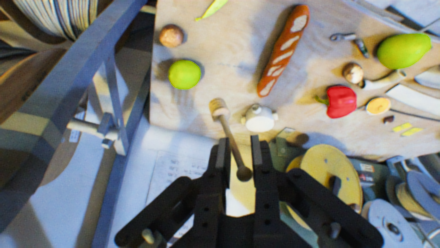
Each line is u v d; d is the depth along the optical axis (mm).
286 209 553
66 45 777
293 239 77
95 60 225
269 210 88
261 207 90
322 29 344
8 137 138
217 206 95
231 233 86
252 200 656
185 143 702
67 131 413
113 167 529
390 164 802
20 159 132
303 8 298
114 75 323
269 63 414
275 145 667
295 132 661
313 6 309
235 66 451
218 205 96
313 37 363
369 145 703
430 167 1079
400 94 446
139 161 620
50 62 298
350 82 413
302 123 614
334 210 83
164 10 345
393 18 885
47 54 286
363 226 71
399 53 299
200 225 87
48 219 447
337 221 78
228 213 611
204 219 90
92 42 220
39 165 150
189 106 590
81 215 478
